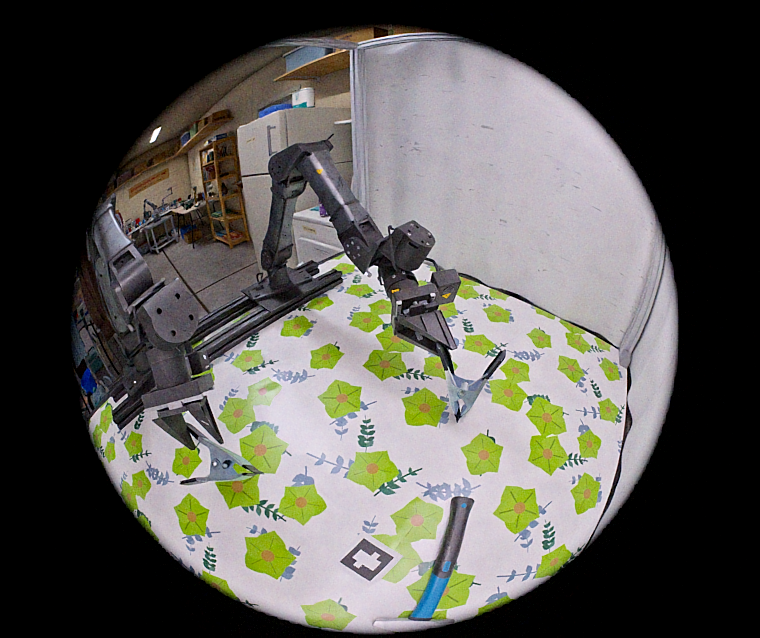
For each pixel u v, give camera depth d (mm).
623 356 522
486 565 255
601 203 457
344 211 468
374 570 272
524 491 349
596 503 275
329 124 1516
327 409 507
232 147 2956
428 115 653
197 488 350
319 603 214
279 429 469
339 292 833
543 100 394
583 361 568
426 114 653
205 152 3761
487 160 649
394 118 745
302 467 411
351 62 599
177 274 3254
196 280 3017
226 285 2834
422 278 892
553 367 563
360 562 283
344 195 470
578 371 544
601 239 513
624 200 394
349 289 845
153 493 307
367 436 461
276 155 456
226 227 3546
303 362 606
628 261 478
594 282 591
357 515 347
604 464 338
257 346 649
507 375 557
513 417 471
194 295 2726
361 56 579
